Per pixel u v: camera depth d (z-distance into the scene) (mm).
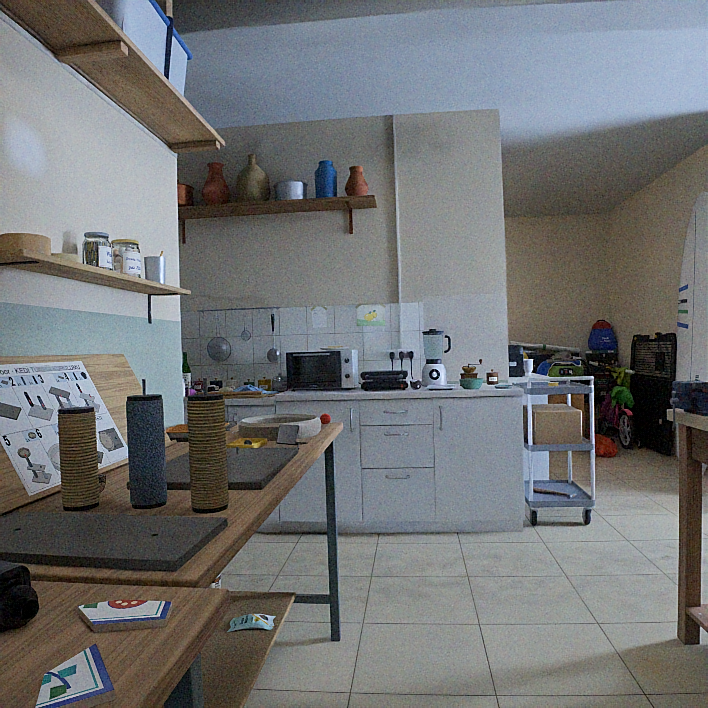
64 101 1478
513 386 3446
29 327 1329
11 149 1269
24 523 884
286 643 2124
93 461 1030
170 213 2165
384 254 3897
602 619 2209
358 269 3916
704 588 2425
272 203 3696
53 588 664
